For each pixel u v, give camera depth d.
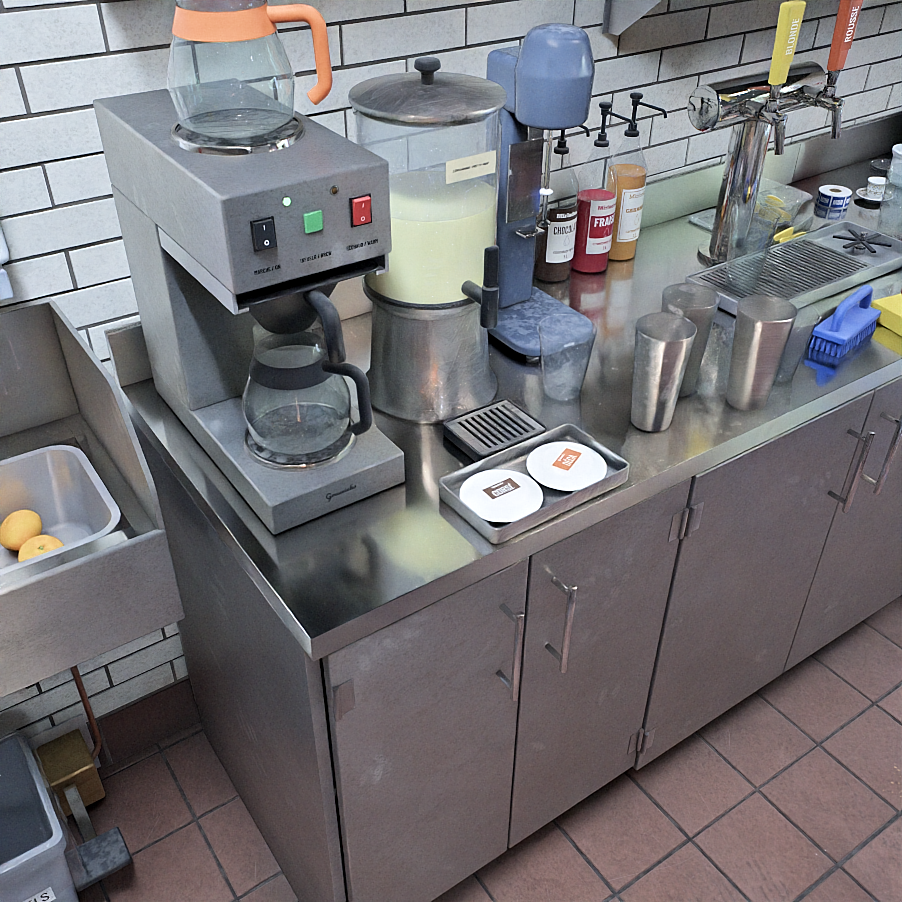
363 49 1.520
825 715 2.122
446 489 1.285
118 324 1.512
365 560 1.211
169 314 1.305
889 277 1.895
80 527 1.500
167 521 1.595
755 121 1.780
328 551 1.225
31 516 1.420
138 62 1.334
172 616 1.367
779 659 2.026
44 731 1.835
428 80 1.258
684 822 1.904
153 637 1.889
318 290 1.123
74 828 1.888
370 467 1.287
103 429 1.381
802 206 2.201
